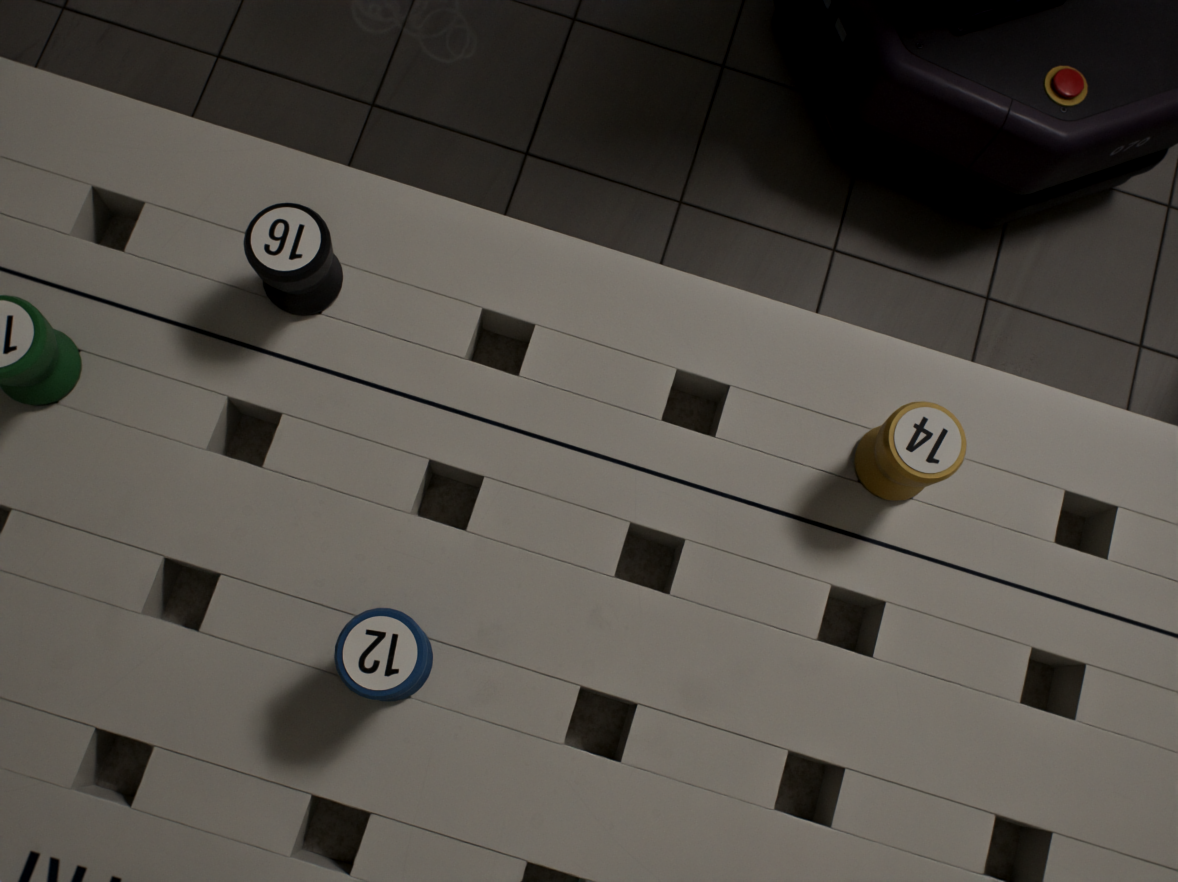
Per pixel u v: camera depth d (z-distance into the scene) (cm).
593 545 33.7
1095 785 33.3
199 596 34.5
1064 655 34.1
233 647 32.3
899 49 123.5
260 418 35.6
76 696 31.7
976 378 35.8
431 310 34.9
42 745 31.4
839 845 32.4
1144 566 34.9
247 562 32.9
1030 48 124.6
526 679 32.7
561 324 35.1
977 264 146.6
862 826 32.6
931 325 144.3
